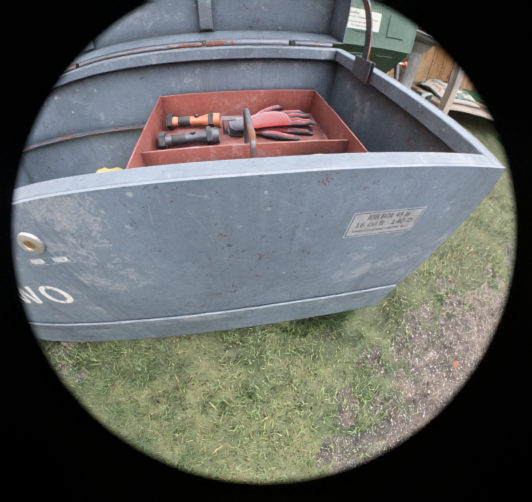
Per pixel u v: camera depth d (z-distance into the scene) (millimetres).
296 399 525
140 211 208
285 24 645
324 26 660
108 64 524
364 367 570
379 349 605
